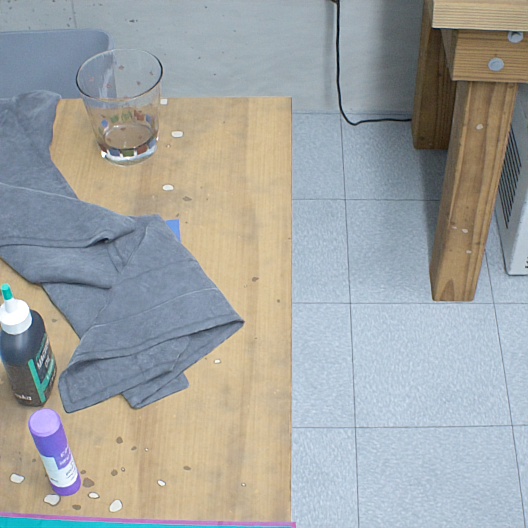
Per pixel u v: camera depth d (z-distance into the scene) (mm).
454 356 1981
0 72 1741
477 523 1732
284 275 970
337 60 2188
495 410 1893
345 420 1886
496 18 1433
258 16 2279
